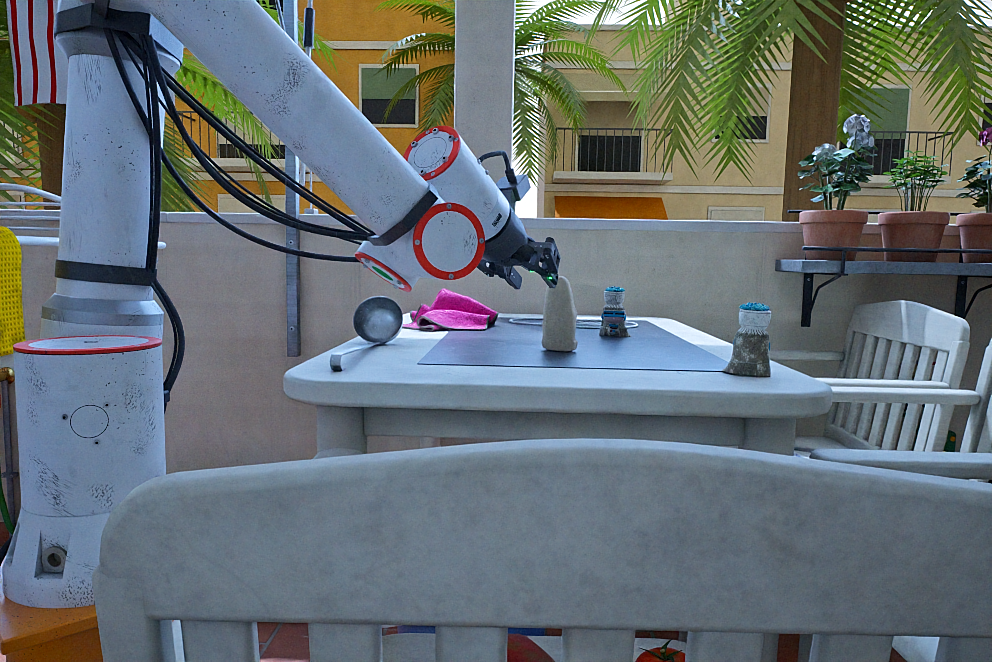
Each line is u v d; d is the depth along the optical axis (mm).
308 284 2039
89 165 716
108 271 727
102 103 713
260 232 2029
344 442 920
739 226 1963
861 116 1759
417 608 345
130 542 338
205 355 2074
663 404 842
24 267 2070
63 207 729
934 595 340
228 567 340
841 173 1864
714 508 329
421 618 346
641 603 343
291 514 333
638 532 333
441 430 934
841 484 327
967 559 335
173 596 345
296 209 1989
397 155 725
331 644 356
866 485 327
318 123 676
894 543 333
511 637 747
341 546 337
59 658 597
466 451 332
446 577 340
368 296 2035
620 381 893
